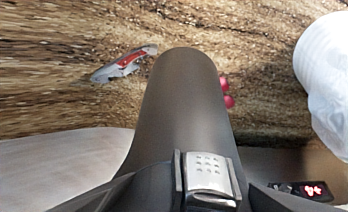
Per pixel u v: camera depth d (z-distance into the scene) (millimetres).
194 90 165
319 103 386
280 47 491
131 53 363
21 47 315
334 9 510
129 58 352
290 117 584
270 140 587
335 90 349
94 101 364
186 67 197
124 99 386
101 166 278
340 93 343
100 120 381
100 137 304
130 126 409
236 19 429
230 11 419
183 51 232
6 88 330
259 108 533
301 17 484
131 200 78
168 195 79
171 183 84
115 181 79
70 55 328
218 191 79
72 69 336
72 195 257
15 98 337
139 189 81
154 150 101
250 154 447
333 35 445
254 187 105
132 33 354
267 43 475
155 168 89
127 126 406
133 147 110
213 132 132
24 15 303
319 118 375
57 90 343
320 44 449
